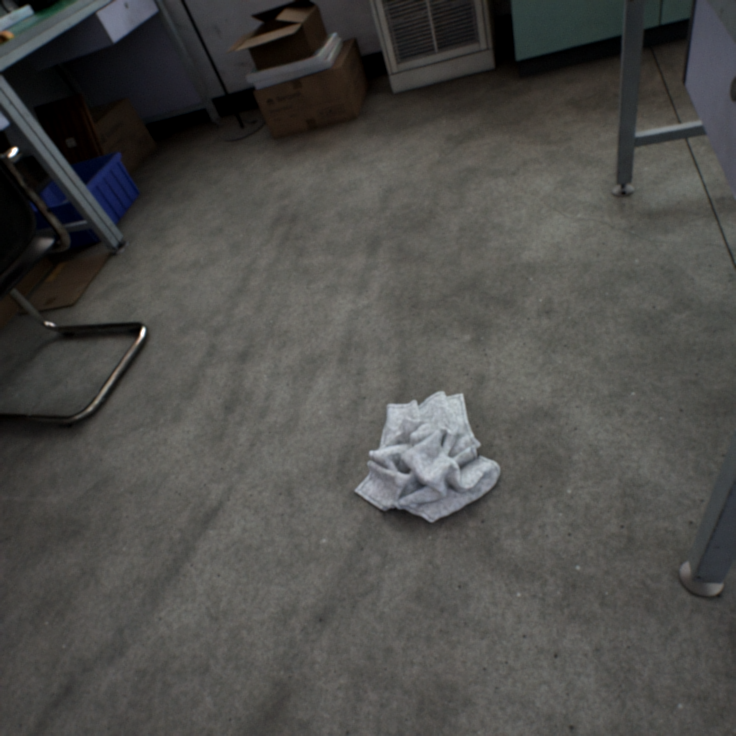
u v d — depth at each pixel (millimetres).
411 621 921
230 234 2131
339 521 1098
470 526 1003
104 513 1318
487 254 1538
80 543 1276
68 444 1546
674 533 886
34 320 2155
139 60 2903
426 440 1065
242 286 1836
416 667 870
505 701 801
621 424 1048
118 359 1768
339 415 1295
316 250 1845
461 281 1493
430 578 961
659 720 732
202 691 951
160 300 1947
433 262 1592
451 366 1290
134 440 1468
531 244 1507
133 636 1066
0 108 1863
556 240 1485
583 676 792
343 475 1172
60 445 1554
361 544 1048
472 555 965
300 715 876
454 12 2302
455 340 1345
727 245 1282
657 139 1397
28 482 1487
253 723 889
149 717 949
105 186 2525
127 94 3074
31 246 1530
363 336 1464
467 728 794
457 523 1015
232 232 2138
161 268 2118
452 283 1499
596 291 1308
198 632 1029
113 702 988
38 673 1076
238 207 2280
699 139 1594
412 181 1963
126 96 3085
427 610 925
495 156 1899
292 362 1483
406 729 817
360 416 1272
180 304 1884
